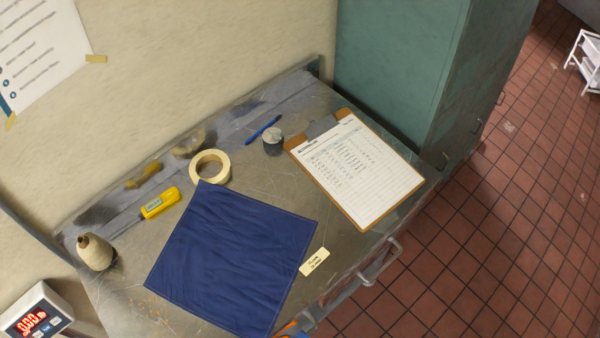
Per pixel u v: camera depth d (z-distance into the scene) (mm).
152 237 801
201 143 908
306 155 924
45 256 730
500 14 812
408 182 873
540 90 2404
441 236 1743
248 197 861
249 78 911
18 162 541
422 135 991
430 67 819
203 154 908
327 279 745
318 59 1023
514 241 1696
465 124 1328
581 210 1770
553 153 2036
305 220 825
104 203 776
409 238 1745
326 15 947
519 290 1533
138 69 653
